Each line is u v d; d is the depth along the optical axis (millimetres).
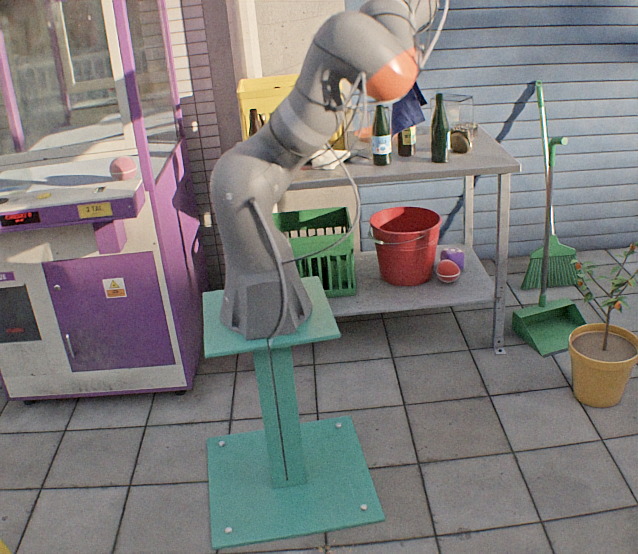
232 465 2088
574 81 2889
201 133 2841
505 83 2880
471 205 2842
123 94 1946
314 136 1452
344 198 2989
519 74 2859
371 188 3081
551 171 2399
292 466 1951
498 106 2925
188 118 2811
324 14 2639
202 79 2740
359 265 2830
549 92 2895
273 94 2371
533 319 2688
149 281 2219
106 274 2203
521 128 2968
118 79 1926
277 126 1467
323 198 2986
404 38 1414
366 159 2385
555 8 2733
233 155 1545
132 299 2246
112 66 1908
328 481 1989
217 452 2149
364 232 3173
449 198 3113
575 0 2715
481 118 2946
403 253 2542
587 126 2967
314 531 1816
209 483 2021
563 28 2772
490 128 2967
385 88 1361
